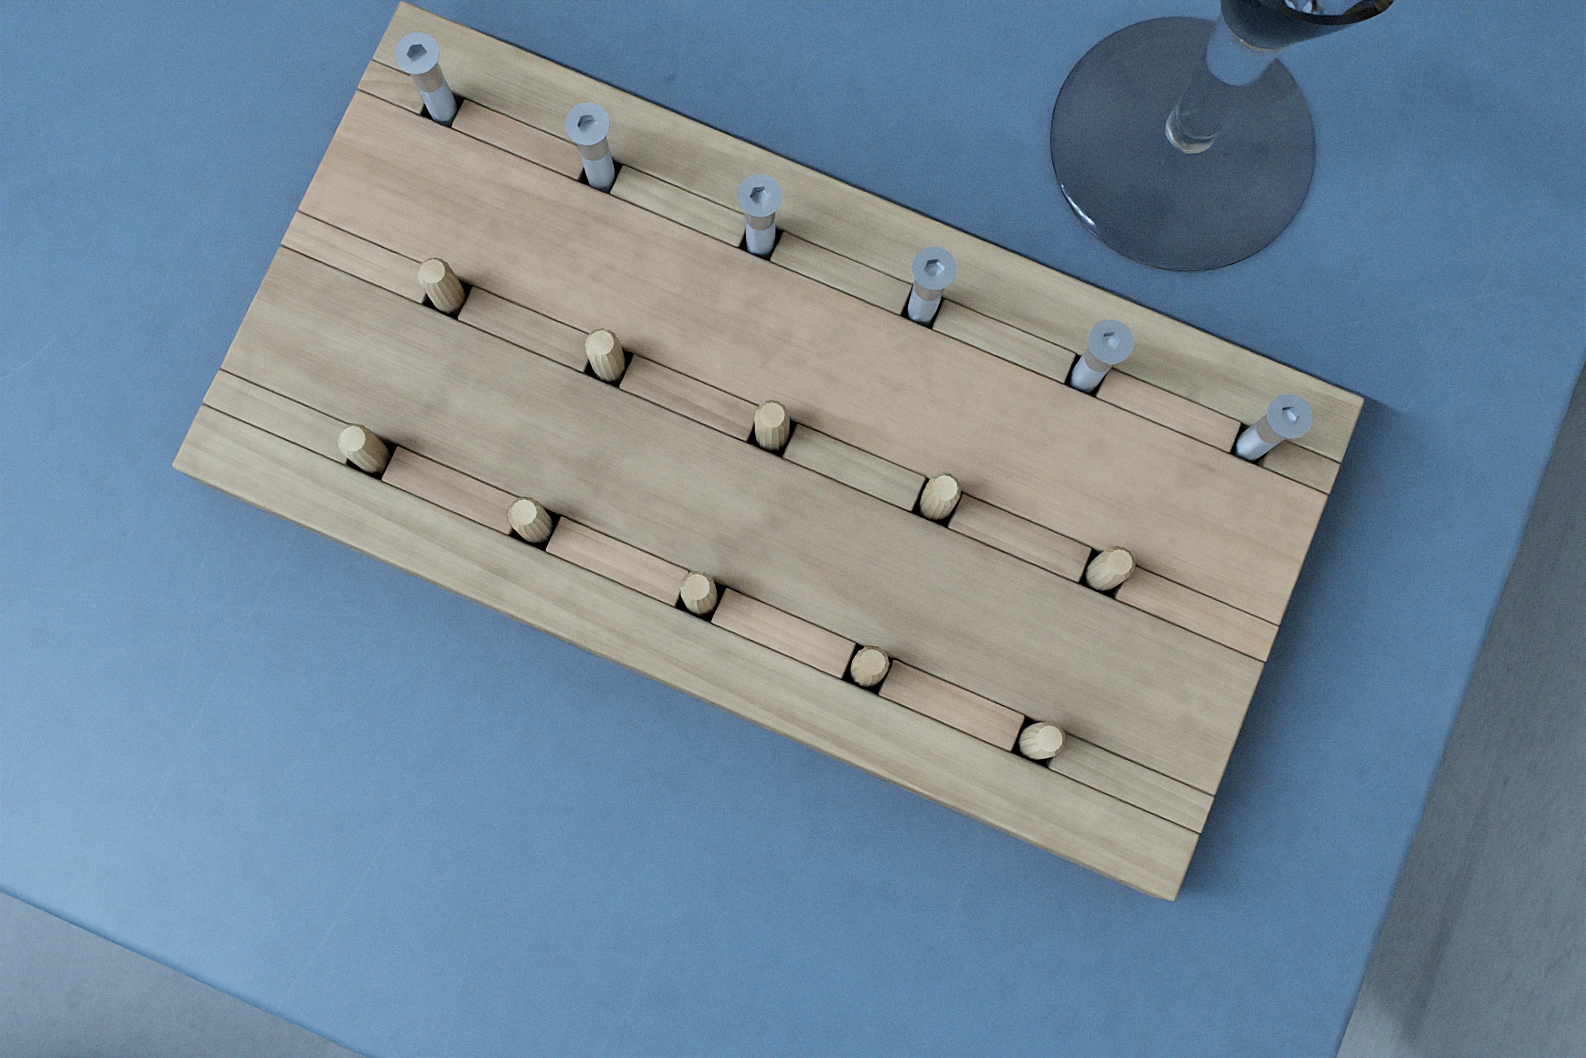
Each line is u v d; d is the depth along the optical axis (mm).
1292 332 439
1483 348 438
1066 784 396
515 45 449
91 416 432
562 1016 410
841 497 406
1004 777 396
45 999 1181
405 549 403
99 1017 1179
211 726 420
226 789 417
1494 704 894
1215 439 409
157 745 419
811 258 416
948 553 404
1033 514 406
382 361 410
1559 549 894
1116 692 399
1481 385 437
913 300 405
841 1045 409
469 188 418
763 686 399
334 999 410
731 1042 409
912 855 416
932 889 415
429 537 404
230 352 410
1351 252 442
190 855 415
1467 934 811
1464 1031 772
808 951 413
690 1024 410
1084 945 413
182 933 412
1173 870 393
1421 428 435
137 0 450
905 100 448
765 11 451
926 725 398
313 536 428
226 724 420
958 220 443
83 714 420
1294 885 416
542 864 415
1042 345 413
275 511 405
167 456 431
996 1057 409
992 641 401
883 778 407
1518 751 840
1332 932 414
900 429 409
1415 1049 815
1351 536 430
